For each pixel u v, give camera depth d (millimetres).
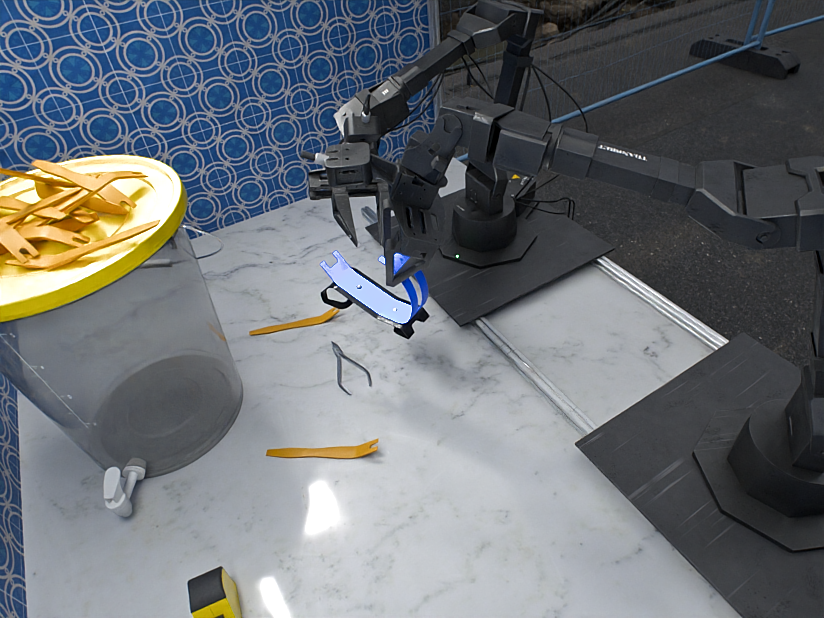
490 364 927
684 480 719
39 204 625
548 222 1179
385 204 658
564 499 739
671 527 674
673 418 791
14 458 829
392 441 827
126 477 783
